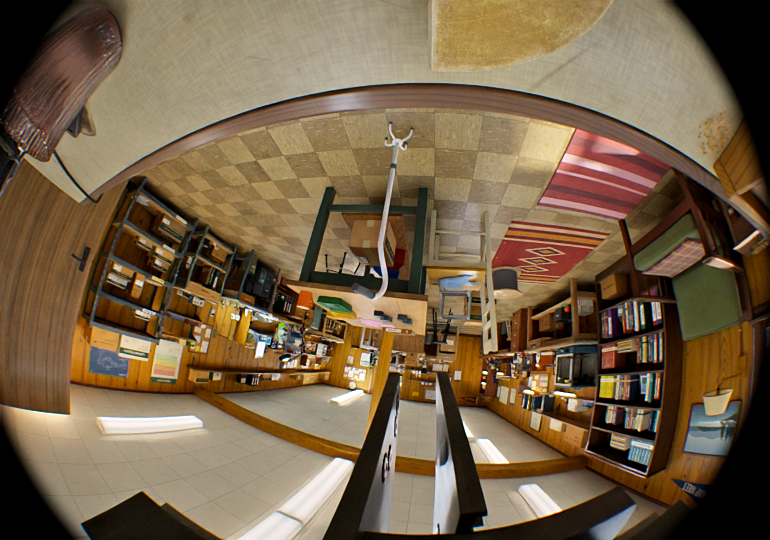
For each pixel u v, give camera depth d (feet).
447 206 5.348
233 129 0.486
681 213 1.820
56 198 1.593
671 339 2.742
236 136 4.037
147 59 0.242
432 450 9.001
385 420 0.192
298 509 3.437
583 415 6.459
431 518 3.824
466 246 6.925
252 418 8.181
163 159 0.587
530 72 0.261
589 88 0.232
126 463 2.271
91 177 0.656
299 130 3.871
